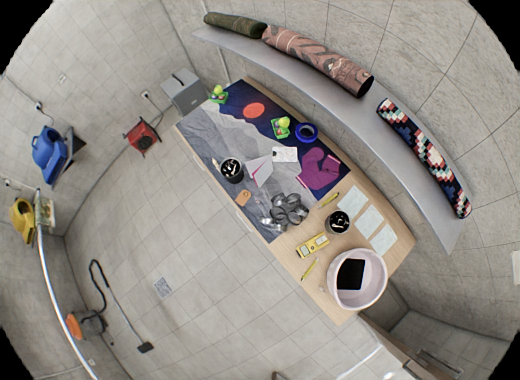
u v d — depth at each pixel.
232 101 1.080
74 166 1.565
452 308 0.602
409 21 0.177
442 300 0.705
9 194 0.621
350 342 1.317
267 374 1.316
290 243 0.850
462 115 0.237
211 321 1.516
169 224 1.784
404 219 0.795
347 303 0.677
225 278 1.607
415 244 0.801
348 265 0.785
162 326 1.531
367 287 0.744
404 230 0.791
